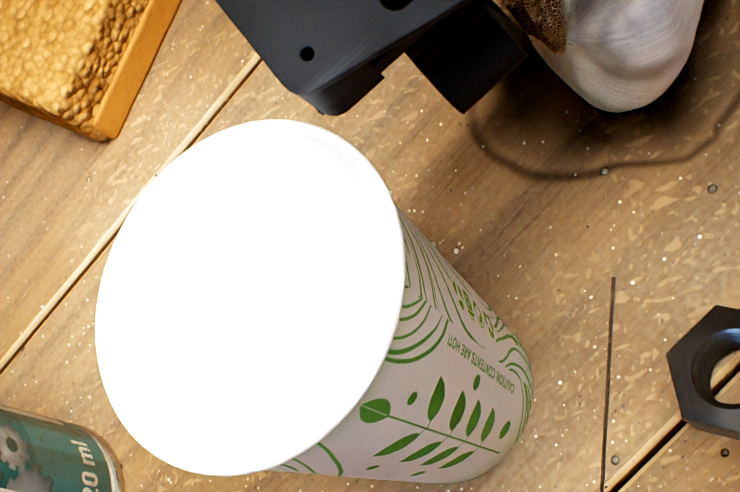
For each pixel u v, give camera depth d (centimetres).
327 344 33.7
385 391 24.5
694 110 32.6
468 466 31.8
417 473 30.3
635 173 33.1
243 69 41.3
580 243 33.4
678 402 29.3
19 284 44.5
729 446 30.1
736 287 30.9
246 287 30.6
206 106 41.8
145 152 42.8
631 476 31.8
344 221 29.9
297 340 32.7
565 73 32.3
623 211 33.0
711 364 30.3
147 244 27.8
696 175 32.1
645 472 31.0
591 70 31.2
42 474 36.4
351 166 25.6
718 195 31.7
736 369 30.9
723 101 32.2
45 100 41.2
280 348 32.2
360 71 23.3
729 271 31.1
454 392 27.6
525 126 35.2
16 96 42.2
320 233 30.4
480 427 30.1
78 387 41.9
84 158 44.3
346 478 35.6
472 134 36.0
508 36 25.3
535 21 31.1
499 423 31.1
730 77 32.3
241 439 28.9
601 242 33.1
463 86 25.7
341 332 33.9
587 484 31.8
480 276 34.8
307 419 32.5
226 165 27.3
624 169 33.3
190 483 38.5
